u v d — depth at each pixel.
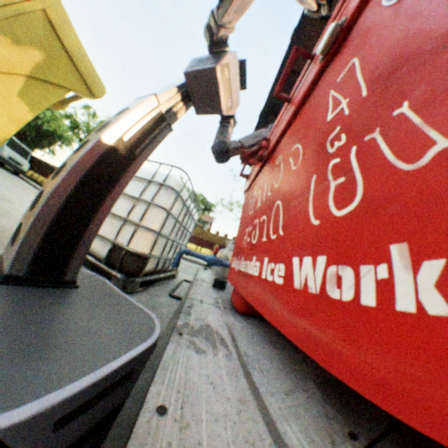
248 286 0.215
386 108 0.054
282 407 0.052
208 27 0.301
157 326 0.244
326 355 0.052
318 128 0.139
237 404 0.054
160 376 0.064
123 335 0.168
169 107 0.426
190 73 0.402
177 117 0.489
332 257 0.082
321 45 0.111
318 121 0.141
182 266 3.175
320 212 0.109
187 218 1.639
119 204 0.973
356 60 0.076
